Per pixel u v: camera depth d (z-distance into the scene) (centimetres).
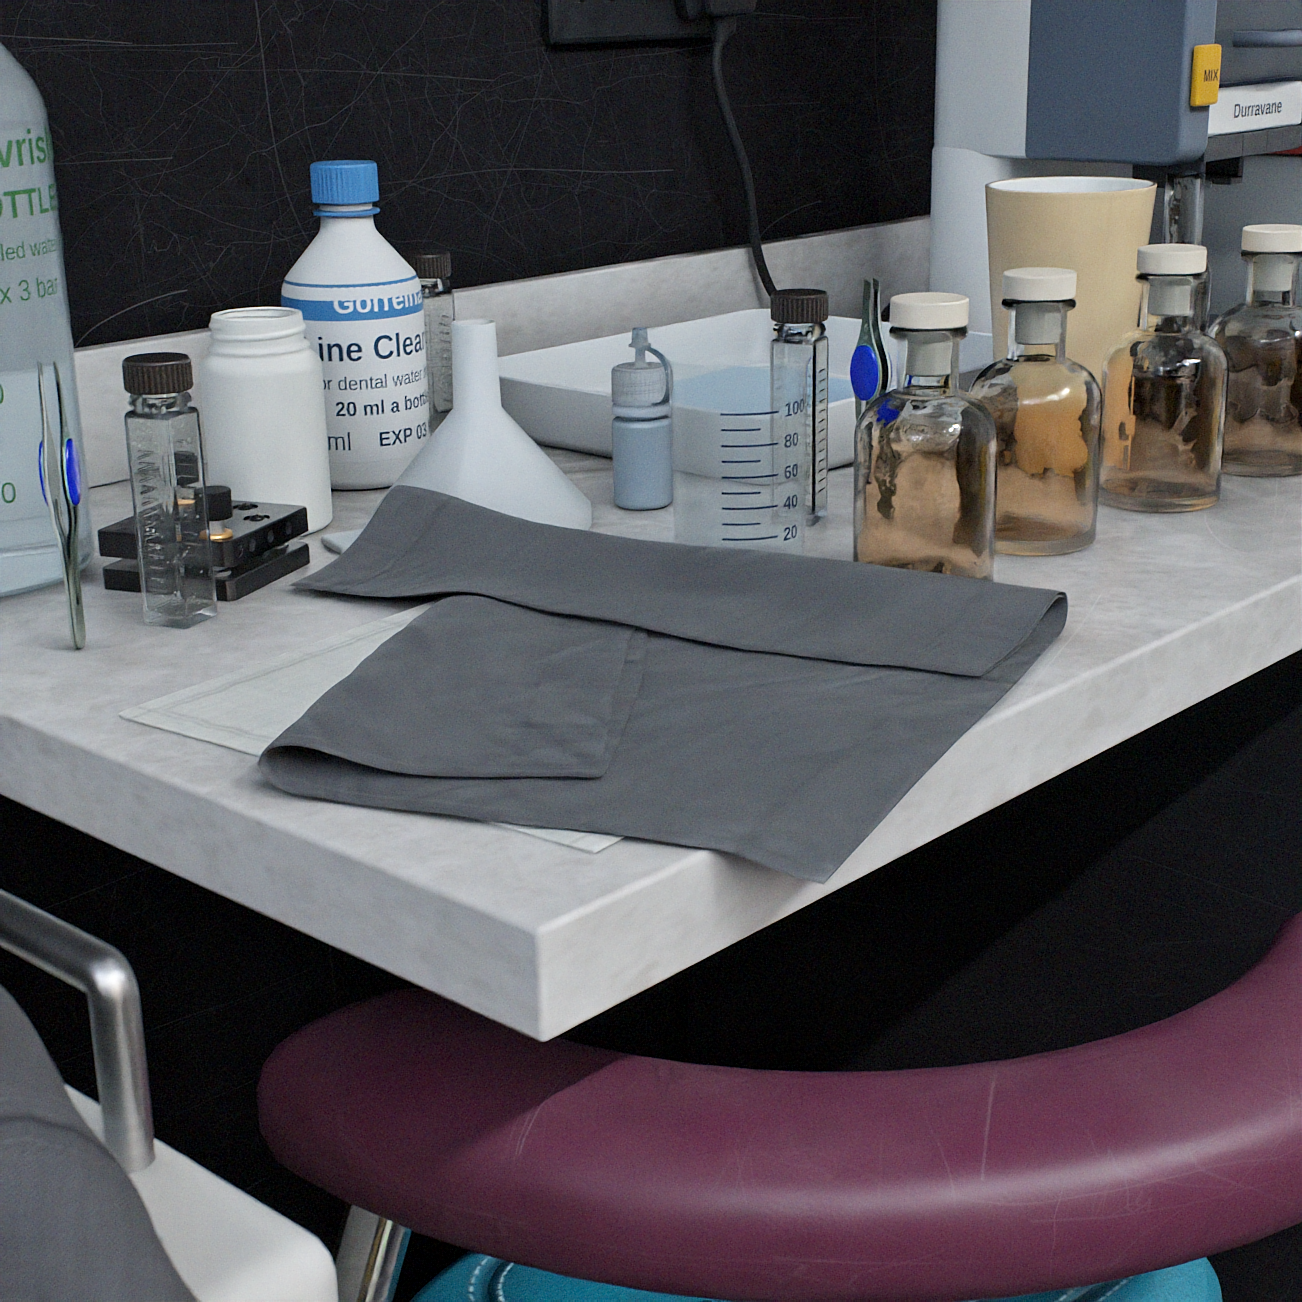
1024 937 109.1
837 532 80.4
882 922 115.8
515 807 53.2
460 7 101.4
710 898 51.5
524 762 55.7
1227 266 121.4
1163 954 103.3
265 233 95.5
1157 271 80.3
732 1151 54.2
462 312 103.8
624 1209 53.9
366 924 51.7
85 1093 97.5
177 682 64.4
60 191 87.4
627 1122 55.5
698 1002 128.1
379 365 86.9
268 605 72.3
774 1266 53.4
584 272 109.8
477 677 61.7
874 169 128.3
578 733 57.8
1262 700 96.1
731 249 118.1
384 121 99.3
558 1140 55.1
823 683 62.2
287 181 95.9
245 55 92.9
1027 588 67.2
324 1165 58.6
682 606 69.1
